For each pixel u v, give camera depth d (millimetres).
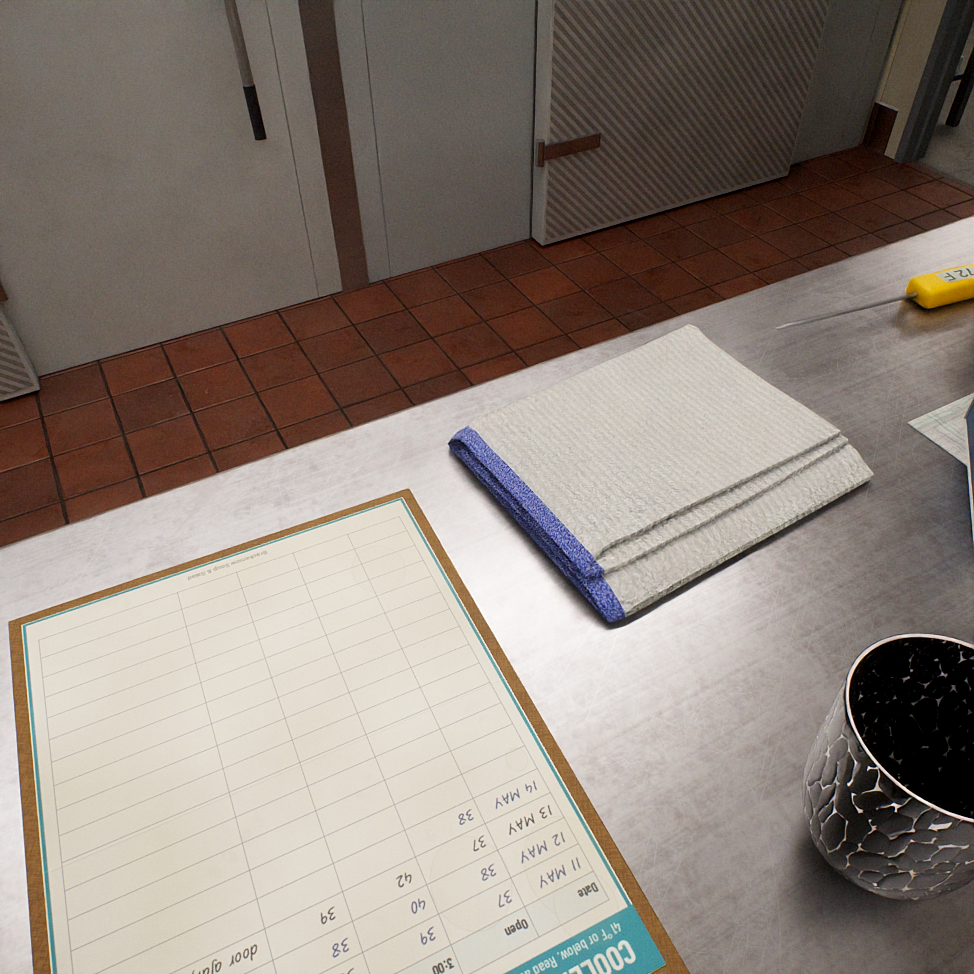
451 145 2238
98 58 1726
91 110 1779
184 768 376
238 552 468
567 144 2310
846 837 303
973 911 333
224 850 350
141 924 329
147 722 393
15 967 323
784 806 365
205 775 374
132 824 358
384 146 2148
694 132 2511
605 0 2106
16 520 1732
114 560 471
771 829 358
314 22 1881
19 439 1916
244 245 2131
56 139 1781
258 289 2227
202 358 2134
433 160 2240
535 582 456
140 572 464
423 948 322
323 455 532
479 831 354
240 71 1770
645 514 463
